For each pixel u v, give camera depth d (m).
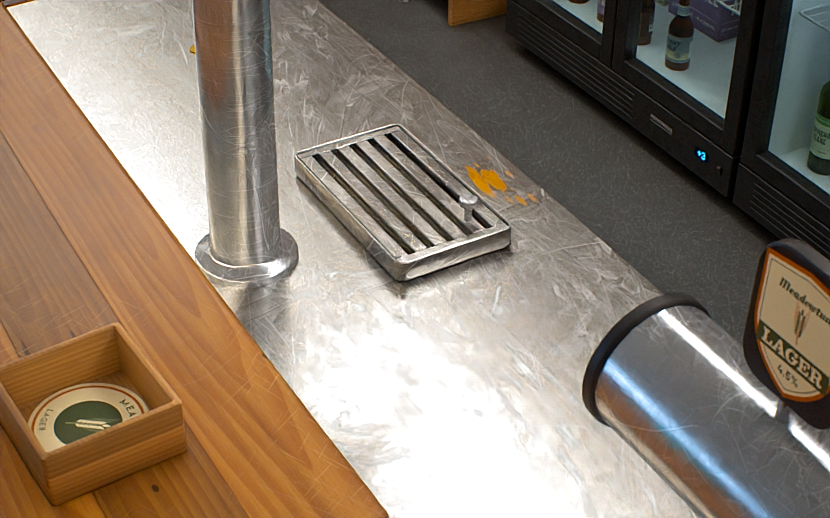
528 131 3.468
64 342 1.052
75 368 1.067
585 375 0.881
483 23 3.939
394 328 1.464
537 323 1.473
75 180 1.321
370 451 1.317
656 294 1.515
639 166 3.348
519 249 1.578
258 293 1.508
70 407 1.051
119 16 2.038
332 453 1.032
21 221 1.266
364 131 1.777
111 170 1.335
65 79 1.885
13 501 0.985
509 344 1.445
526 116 3.527
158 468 1.016
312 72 1.900
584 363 1.422
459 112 3.538
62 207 1.284
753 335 0.787
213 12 1.339
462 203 1.556
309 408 1.364
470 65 3.737
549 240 1.593
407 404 1.371
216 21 1.343
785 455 0.772
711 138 3.138
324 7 2.061
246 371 1.104
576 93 3.626
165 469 1.015
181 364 1.110
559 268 1.550
